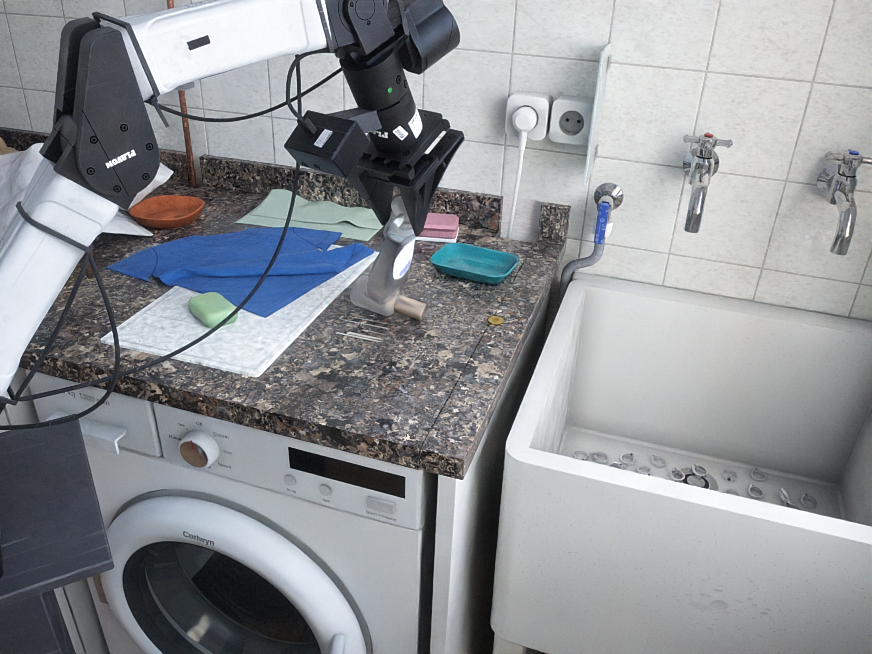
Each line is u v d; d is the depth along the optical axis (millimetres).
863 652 814
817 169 1095
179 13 580
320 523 949
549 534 884
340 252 1160
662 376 1280
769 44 1039
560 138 1160
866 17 985
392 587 962
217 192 1426
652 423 1329
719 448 1308
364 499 895
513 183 1264
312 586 964
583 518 854
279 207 1358
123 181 576
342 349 932
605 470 833
